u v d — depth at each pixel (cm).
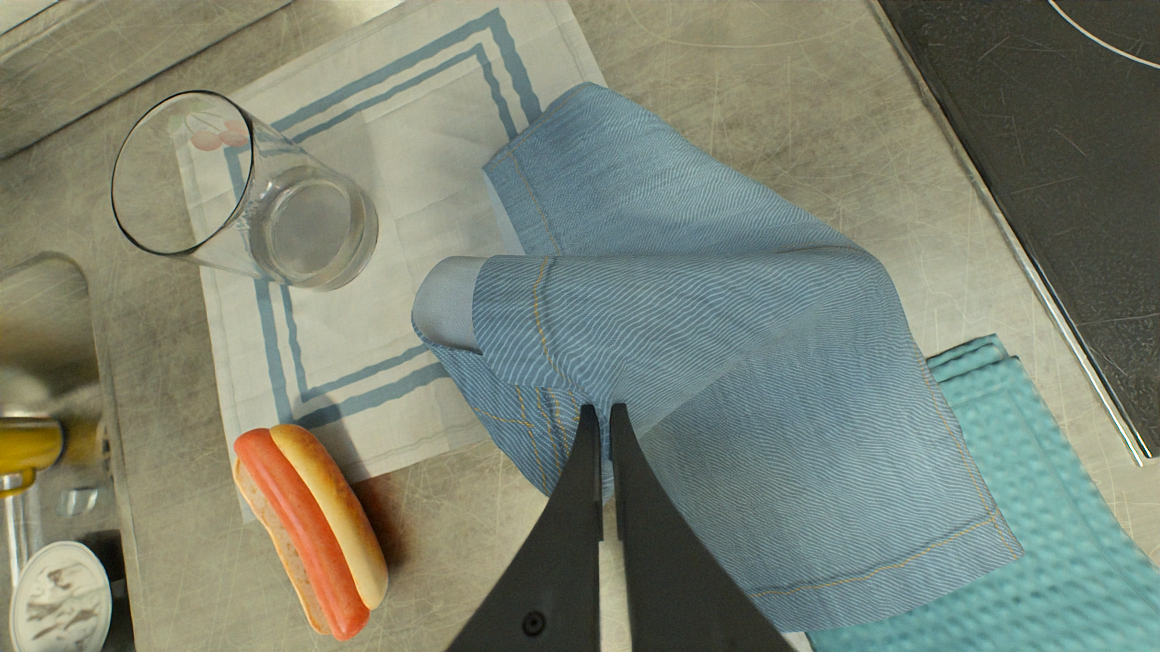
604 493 11.4
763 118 23.5
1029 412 18.9
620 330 11.0
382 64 28.8
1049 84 20.6
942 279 20.8
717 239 21.2
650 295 11.8
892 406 19.4
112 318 30.6
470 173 26.4
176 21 29.7
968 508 18.7
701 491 20.9
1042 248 19.8
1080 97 20.3
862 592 18.9
